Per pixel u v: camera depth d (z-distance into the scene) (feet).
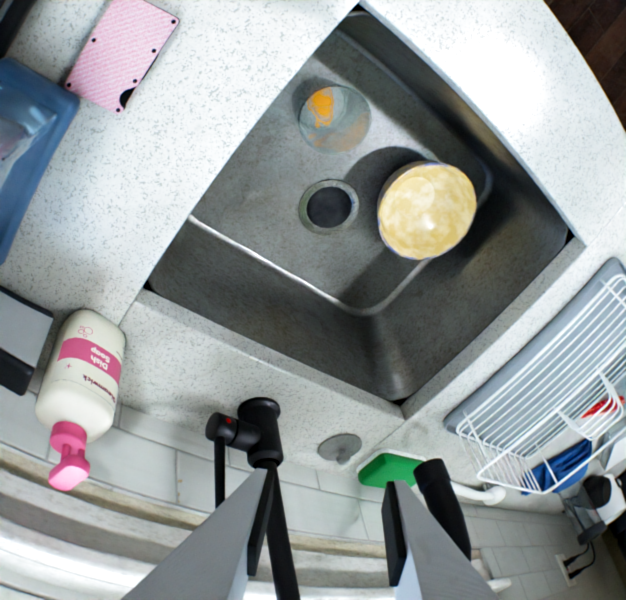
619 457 2.839
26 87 0.879
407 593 0.255
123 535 1.261
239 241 2.155
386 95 1.836
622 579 3.664
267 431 1.677
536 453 2.463
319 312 2.282
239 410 1.791
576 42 3.805
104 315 1.439
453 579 0.237
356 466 2.231
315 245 2.238
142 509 1.436
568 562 2.978
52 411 1.116
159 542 1.332
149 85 1.043
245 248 2.181
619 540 3.278
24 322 1.260
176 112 1.103
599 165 1.395
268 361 1.702
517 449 2.505
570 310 1.763
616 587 3.399
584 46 3.835
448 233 2.156
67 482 0.993
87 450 1.426
